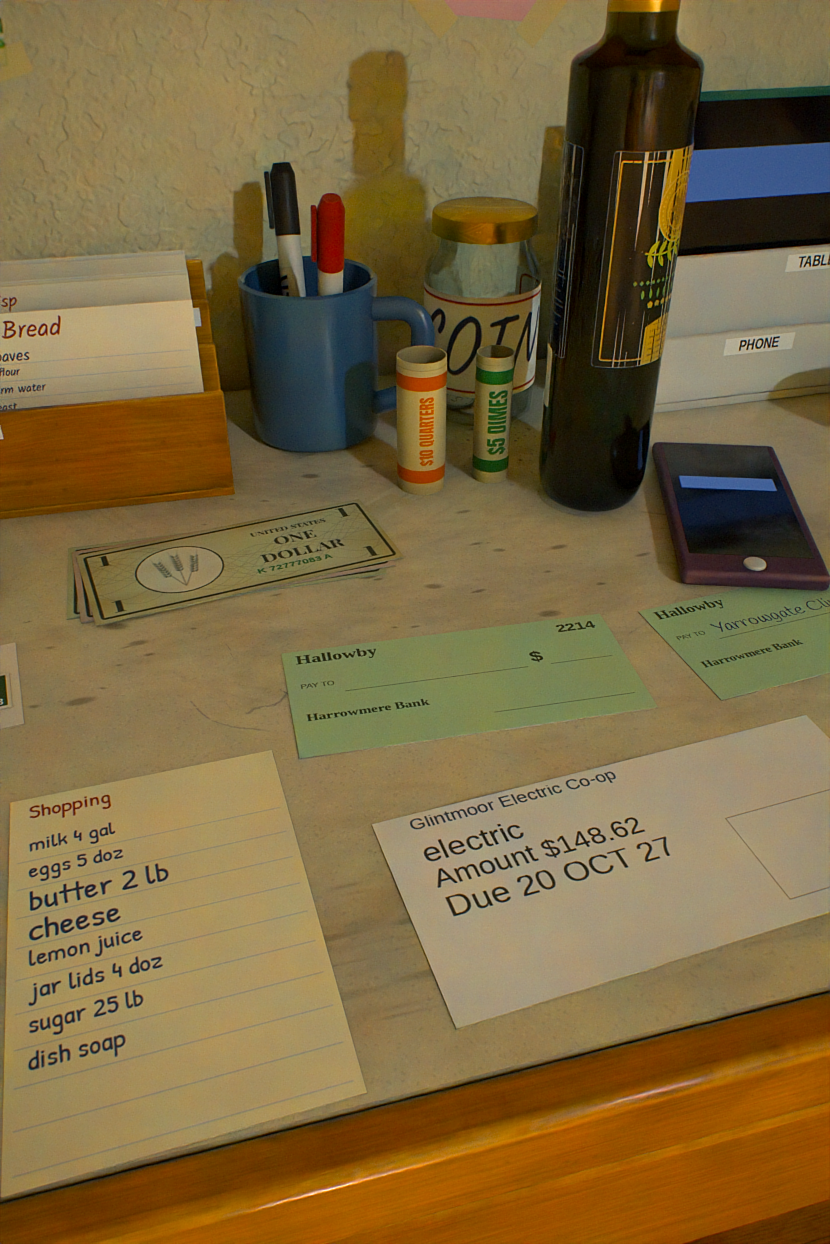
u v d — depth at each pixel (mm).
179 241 651
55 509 565
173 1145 281
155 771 401
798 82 695
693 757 406
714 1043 306
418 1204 294
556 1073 299
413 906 347
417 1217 300
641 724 423
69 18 570
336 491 587
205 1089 294
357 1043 306
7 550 535
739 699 436
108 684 445
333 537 542
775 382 684
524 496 582
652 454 625
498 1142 286
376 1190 283
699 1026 312
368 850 368
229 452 569
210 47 595
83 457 551
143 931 339
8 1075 298
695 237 665
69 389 560
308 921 342
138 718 427
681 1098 299
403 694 438
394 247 688
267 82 613
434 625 480
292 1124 288
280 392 603
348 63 618
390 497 581
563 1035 309
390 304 592
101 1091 294
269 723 424
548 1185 333
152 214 638
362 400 618
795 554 513
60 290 577
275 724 424
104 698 437
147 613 485
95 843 370
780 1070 305
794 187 667
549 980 323
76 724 424
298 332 578
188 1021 312
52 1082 296
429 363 539
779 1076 307
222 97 611
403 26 615
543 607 492
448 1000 318
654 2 432
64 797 389
